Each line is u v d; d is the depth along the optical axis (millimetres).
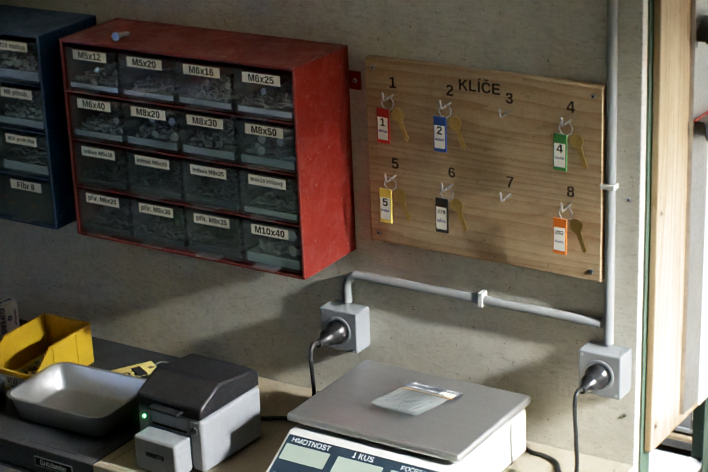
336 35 2867
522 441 2850
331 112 2855
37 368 3244
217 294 3190
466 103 2759
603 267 2736
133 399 3035
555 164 2685
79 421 3004
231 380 2879
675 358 2866
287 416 2812
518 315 2861
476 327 2913
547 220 2751
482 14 2711
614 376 2754
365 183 2935
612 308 2749
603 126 2648
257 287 3135
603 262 2733
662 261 2748
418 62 2786
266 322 3151
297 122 2780
